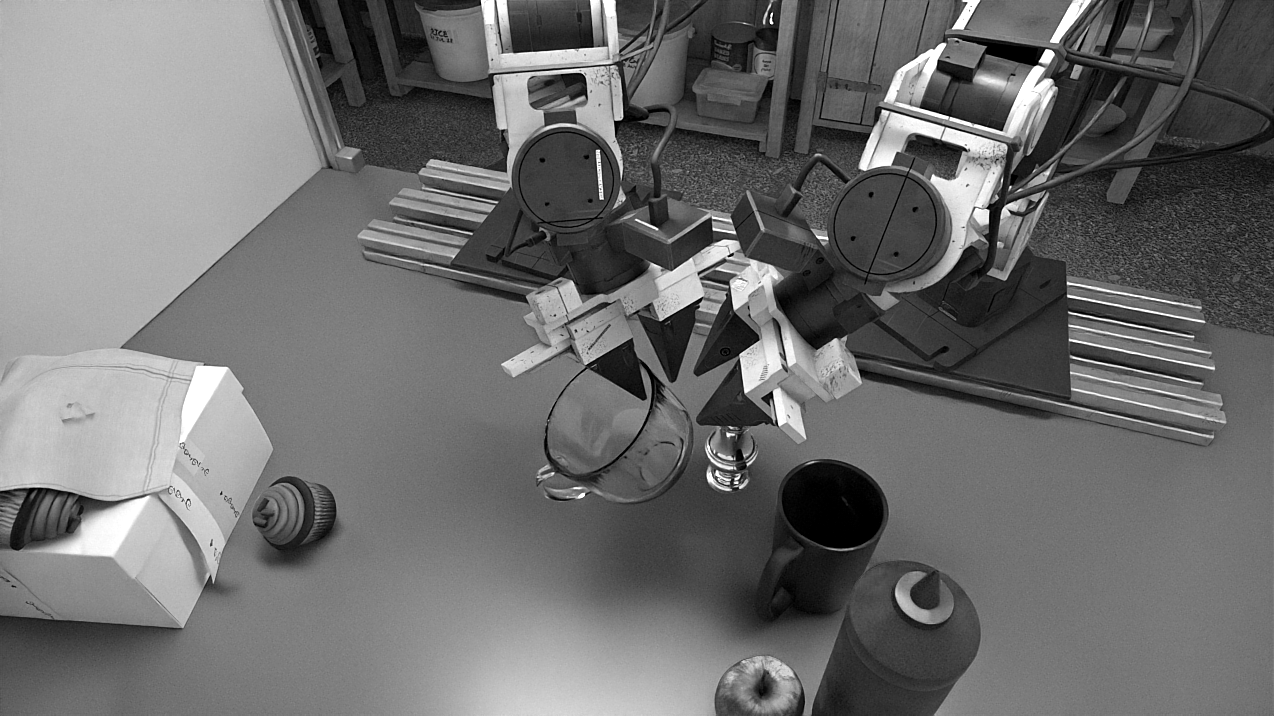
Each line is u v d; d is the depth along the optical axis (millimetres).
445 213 1043
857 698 522
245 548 744
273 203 1119
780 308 529
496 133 2730
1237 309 2055
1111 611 687
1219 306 2064
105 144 860
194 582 701
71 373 665
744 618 688
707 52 2899
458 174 1107
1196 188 2434
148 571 641
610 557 731
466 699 644
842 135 2683
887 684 486
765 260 482
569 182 448
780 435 827
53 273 837
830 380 502
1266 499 763
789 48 2326
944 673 466
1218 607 688
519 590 710
